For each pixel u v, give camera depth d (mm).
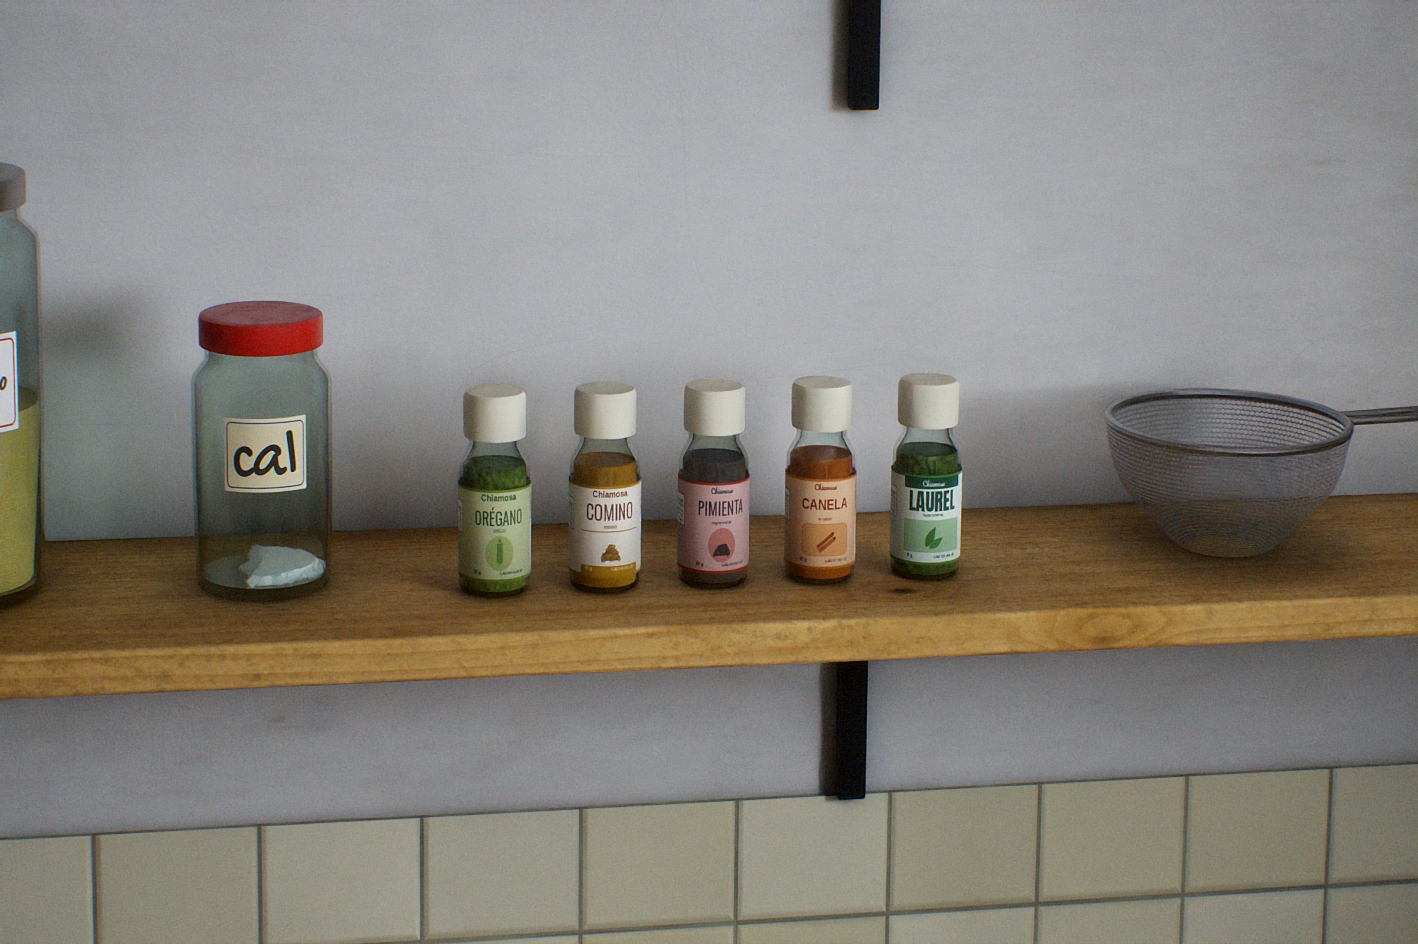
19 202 1896
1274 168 2190
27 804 2086
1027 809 2226
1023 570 2035
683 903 2185
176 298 2052
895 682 2195
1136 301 2185
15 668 1829
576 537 1965
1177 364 2199
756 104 2108
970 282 2159
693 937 2191
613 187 2098
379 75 2055
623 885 2174
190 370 2061
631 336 2117
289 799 2122
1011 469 2187
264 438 1913
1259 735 2258
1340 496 2229
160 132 2032
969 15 2128
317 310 1954
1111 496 2205
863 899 2212
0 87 2008
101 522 2066
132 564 2007
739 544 1980
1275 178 2191
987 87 2139
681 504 1980
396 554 2041
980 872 2226
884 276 2146
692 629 1908
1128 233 2176
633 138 2095
